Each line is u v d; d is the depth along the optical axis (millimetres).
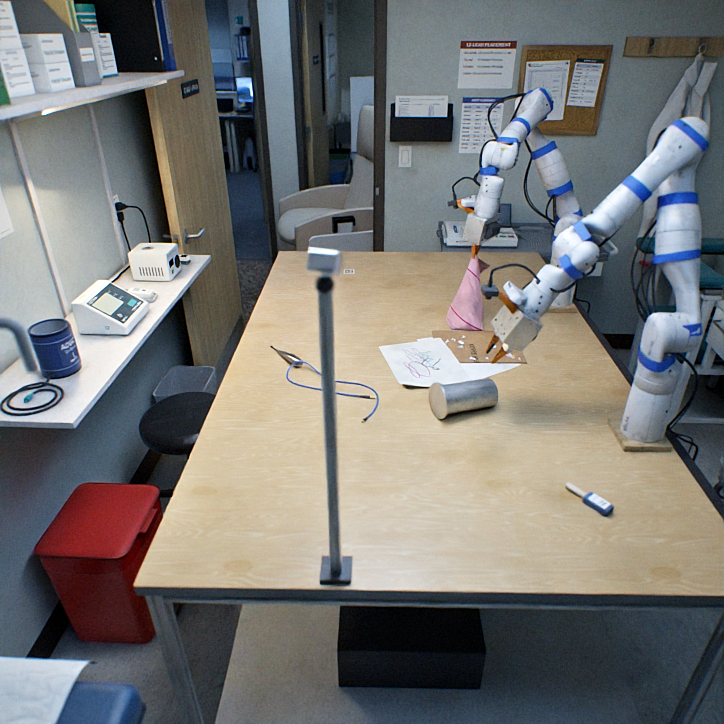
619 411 1571
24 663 1021
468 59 2914
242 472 1361
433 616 1582
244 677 1605
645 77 2913
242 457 1408
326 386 886
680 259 1264
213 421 1536
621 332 3640
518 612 1780
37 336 1532
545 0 2770
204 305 2865
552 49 2860
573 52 2866
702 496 1289
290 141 4472
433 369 1762
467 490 1307
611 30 2818
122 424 2398
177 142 2459
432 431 1496
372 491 1305
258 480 1337
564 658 1651
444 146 3133
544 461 1393
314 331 1983
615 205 1286
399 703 1543
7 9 1293
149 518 1836
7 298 1665
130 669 1861
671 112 2930
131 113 2408
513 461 1393
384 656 1506
